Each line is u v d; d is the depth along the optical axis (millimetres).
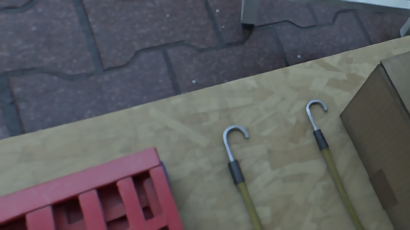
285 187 507
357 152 564
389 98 451
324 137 548
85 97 626
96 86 639
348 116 554
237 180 478
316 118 567
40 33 648
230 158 489
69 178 367
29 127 585
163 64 696
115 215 380
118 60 670
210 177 478
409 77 452
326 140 557
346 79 616
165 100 499
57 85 620
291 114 555
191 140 489
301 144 541
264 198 491
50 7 672
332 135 564
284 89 568
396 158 476
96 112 622
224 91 534
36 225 348
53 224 351
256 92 550
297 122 553
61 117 602
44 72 623
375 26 927
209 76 719
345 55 637
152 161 398
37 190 357
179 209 450
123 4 718
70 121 604
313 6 883
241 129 514
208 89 527
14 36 635
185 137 488
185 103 507
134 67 675
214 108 518
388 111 461
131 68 672
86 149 443
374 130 504
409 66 459
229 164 484
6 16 645
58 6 677
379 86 462
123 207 385
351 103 535
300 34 836
